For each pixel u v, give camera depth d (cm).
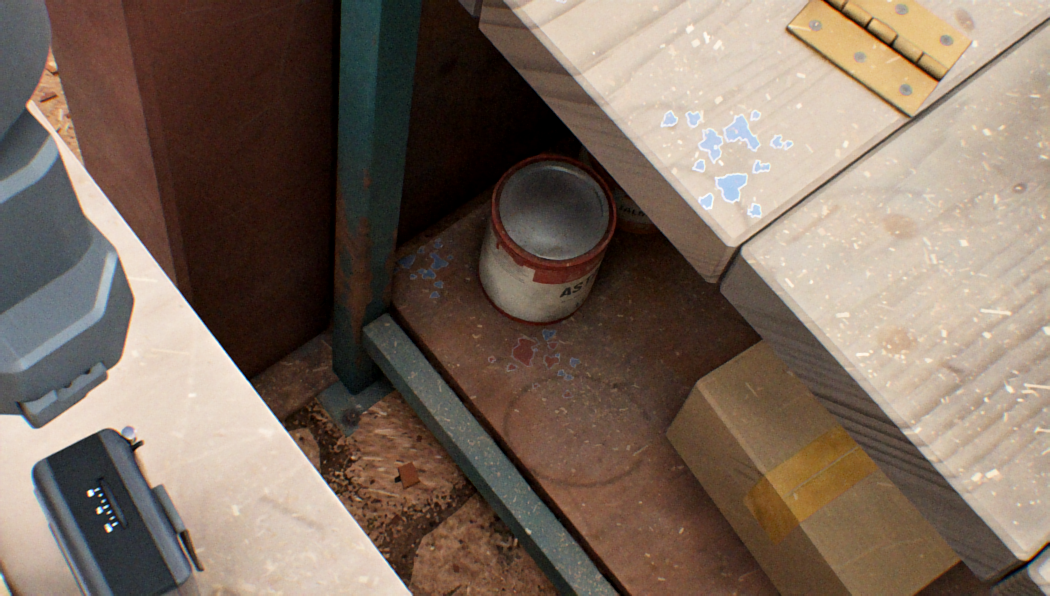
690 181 67.6
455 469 149.7
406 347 136.1
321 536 64.5
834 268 66.5
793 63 71.2
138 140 104.9
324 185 125.4
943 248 67.7
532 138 159.8
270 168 116.1
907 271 66.9
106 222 69.7
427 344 135.4
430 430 136.9
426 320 136.4
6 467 64.1
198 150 106.2
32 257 37.1
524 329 137.2
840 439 122.1
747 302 68.5
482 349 135.8
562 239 127.8
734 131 69.1
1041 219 69.0
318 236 133.0
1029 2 74.6
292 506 64.9
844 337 65.1
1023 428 64.3
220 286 127.1
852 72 70.9
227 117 105.4
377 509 147.2
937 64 71.1
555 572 129.7
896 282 66.6
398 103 104.2
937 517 65.4
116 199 124.1
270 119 109.9
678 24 71.3
